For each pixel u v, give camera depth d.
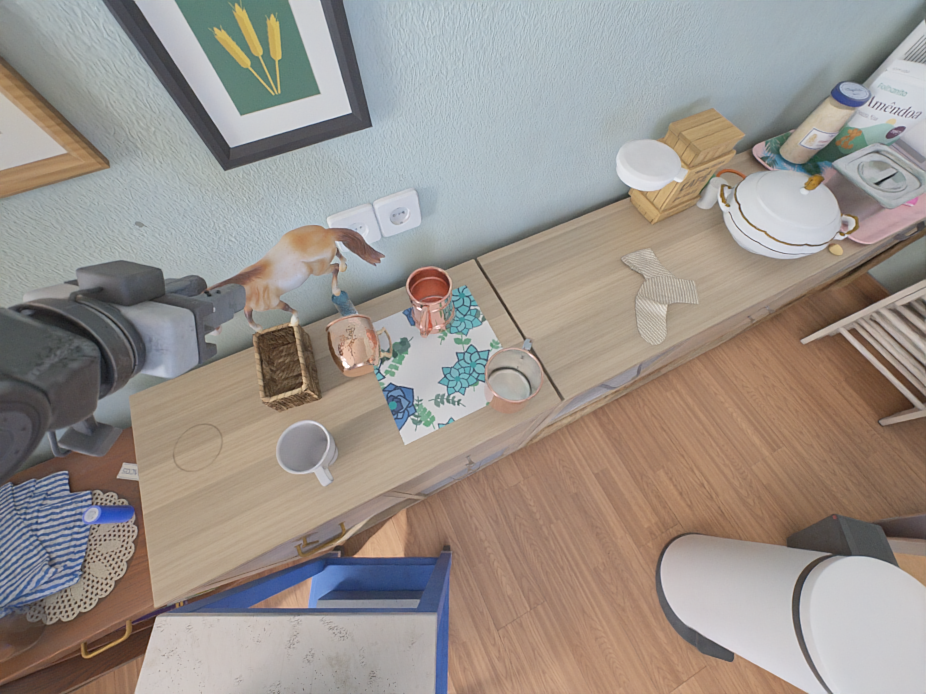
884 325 1.426
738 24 0.633
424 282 0.717
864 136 0.893
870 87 0.837
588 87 0.601
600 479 1.361
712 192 0.855
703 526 1.299
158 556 0.581
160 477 0.630
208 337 0.692
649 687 1.115
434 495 1.332
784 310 1.671
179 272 0.546
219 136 0.411
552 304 0.781
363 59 0.421
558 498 1.332
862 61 0.921
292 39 0.371
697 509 1.322
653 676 1.126
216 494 0.619
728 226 0.817
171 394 0.691
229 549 0.586
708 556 1.048
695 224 0.877
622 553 1.262
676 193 0.793
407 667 0.495
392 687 0.486
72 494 0.703
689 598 1.065
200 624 0.512
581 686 1.114
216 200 0.481
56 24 0.300
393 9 0.394
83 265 0.474
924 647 0.675
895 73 0.802
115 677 1.111
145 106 0.369
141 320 0.239
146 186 0.430
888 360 1.573
